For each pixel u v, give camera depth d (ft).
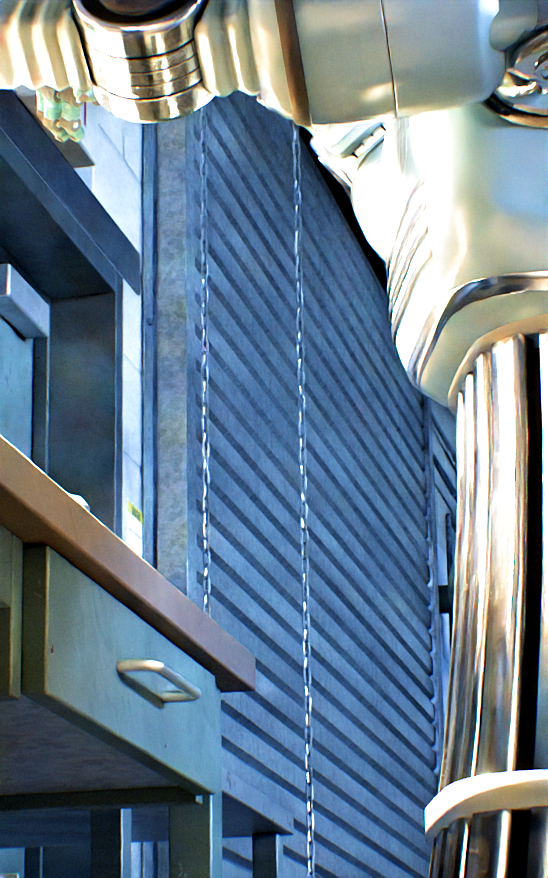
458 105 5.296
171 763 7.118
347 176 7.342
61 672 6.158
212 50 5.271
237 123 18.238
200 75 5.354
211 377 16.755
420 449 25.700
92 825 8.209
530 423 5.435
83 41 5.332
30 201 13.724
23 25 5.332
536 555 5.386
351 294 22.403
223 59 5.299
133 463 15.308
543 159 5.463
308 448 19.997
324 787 19.328
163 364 15.829
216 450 16.717
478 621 5.393
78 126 6.138
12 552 6.075
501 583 5.337
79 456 14.855
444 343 5.685
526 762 5.234
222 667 7.673
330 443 20.798
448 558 27.270
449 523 27.393
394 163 5.987
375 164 6.974
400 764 23.088
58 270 14.752
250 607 17.307
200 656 7.512
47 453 14.889
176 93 5.354
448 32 5.124
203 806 7.714
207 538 15.080
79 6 5.275
